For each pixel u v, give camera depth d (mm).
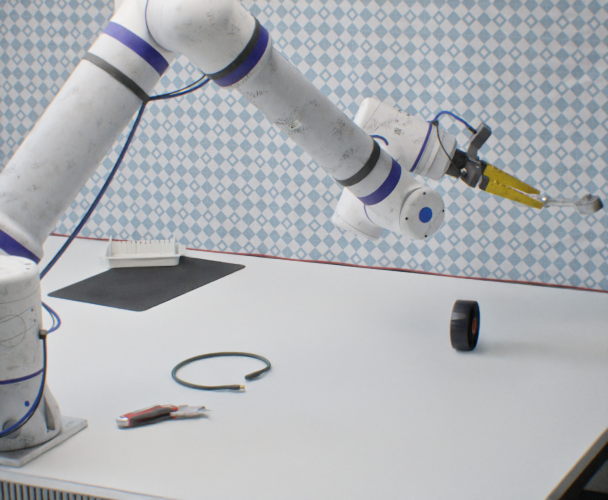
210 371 3381
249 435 3055
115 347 3535
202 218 4192
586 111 3732
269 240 4135
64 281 3996
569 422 3073
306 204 4066
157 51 3177
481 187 3466
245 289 3897
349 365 3392
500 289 3846
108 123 3163
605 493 4522
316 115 3210
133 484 2861
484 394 3219
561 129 3767
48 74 4289
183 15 3052
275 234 4122
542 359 3395
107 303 3816
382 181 3306
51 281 3999
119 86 3158
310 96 3201
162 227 4254
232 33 3080
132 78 3165
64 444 3038
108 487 2855
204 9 3049
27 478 2905
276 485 2842
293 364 3407
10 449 2977
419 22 3846
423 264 3979
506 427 3059
